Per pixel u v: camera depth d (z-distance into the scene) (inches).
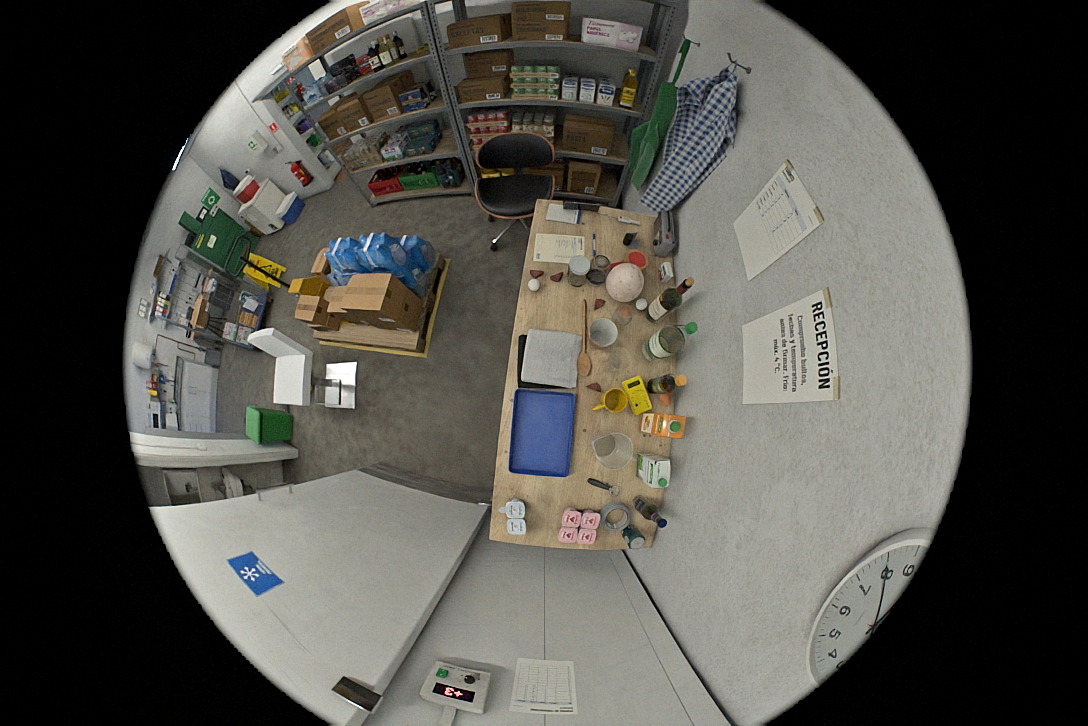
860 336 8.23
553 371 36.73
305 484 35.82
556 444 36.04
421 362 73.67
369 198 85.96
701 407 29.68
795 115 7.55
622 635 18.91
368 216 83.91
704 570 19.39
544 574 33.86
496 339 75.00
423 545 32.32
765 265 18.51
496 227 81.65
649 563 32.17
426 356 73.95
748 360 21.41
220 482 29.88
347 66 20.02
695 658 11.72
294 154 54.76
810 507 10.09
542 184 62.10
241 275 79.40
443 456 69.18
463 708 6.06
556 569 35.73
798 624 4.70
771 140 12.56
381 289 51.64
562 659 15.16
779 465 14.85
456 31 19.86
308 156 62.51
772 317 17.98
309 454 67.35
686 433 32.38
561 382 36.21
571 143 58.81
